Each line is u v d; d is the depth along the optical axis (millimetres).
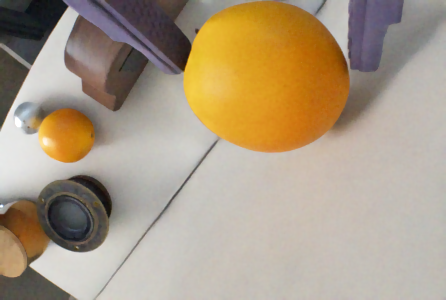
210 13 343
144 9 101
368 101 122
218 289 131
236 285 120
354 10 73
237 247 144
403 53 117
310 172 131
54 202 329
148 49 112
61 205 334
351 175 102
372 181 90
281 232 119
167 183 386
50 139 302
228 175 242
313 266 89
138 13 99
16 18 642
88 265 409
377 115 110
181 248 222
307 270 90
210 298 131
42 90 351
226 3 341
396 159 85
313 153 140
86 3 82
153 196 389
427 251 56
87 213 328
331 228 94
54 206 330
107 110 362
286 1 343
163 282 204
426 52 101
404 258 61
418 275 54
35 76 346
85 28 214
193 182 348
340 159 116
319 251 91
